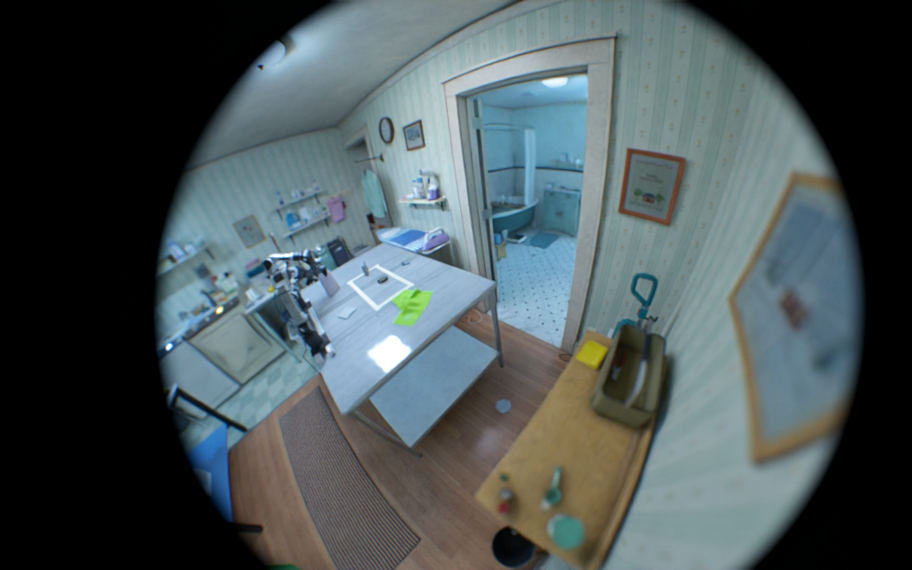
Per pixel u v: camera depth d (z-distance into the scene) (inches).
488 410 60.90
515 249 139.83
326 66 27.55
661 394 29.60
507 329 86.13
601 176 36.87
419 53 35.55
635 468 20.27
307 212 82.97
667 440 19.43
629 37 18.26
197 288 48.95
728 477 8.05
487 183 64.73
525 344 79.87
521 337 82.58
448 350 67.97
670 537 9.16
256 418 50.70
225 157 42.65
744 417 9.45
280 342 63.59
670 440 18.73
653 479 17.13
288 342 83.51
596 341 39.27
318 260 45.35
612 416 26.71
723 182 24.11
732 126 18.39
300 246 90.26
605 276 50.97
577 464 23.47
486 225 75.85
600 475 21.93
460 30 28.51
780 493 4.33
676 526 9.45
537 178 153.07
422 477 45.27
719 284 21.59
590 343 38.28
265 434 46.93
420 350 38.21
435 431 55.70
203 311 46.01
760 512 4.70
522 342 80.68
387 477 44.26
